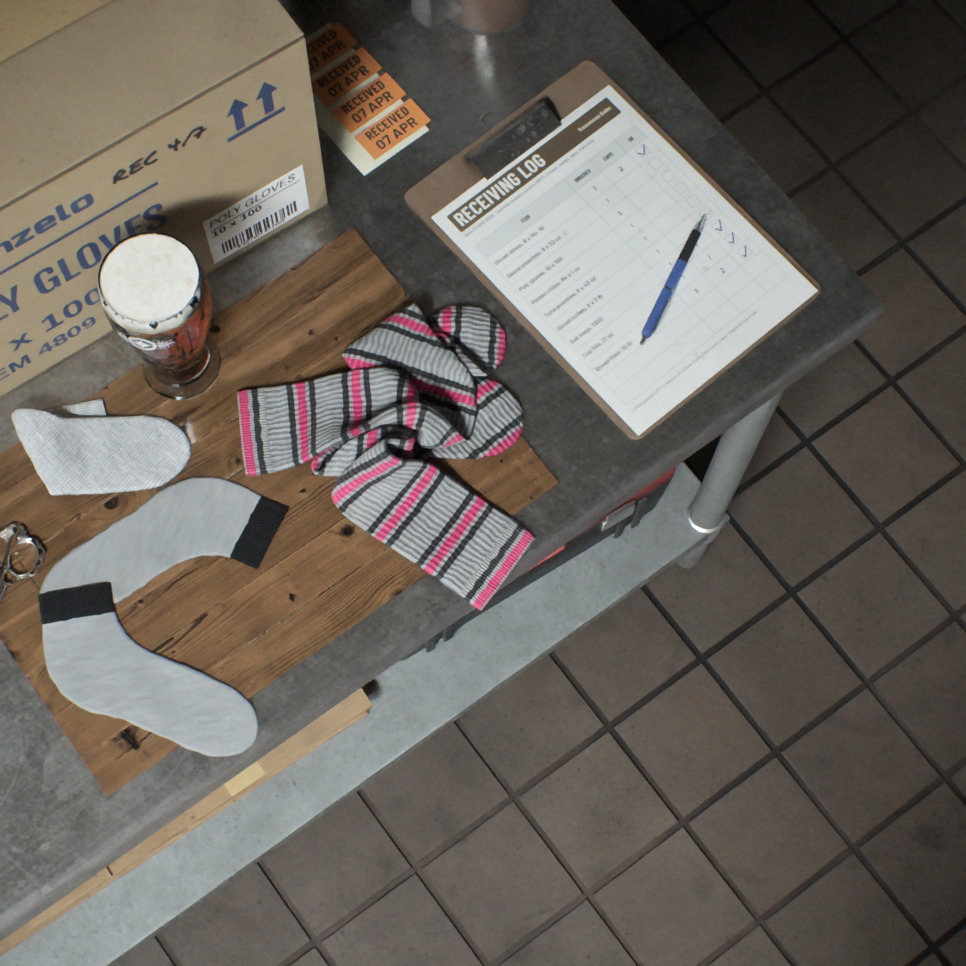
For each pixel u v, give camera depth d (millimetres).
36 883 1404
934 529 2420
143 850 2037
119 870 2030
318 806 2091
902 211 2577
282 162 1485
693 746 2320
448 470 1517
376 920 2245
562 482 1517
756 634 2370
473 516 1498
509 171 1608
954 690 2348
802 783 2310
